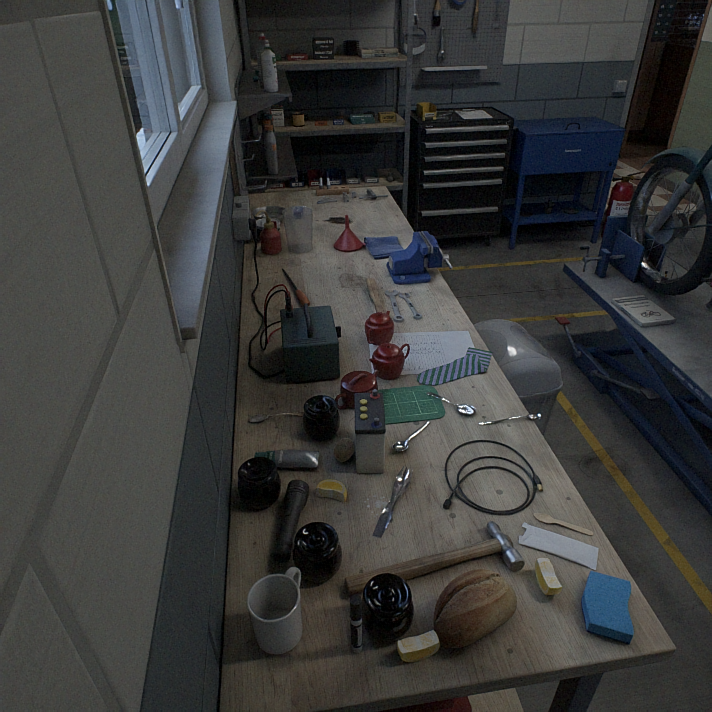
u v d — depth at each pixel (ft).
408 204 14.091
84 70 1.587
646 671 5.597
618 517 7.202
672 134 17.768
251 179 9.240
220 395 3.755
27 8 1.247
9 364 1.008
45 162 1.252
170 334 2.393
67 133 1.414
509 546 3.258
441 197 13.406
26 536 1.011
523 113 14.108
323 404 4.092
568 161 13.292
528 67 13.524
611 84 14.044
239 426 4.288
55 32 1.391
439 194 13.357
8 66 1.117
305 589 3.129
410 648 2.741
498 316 11.545
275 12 12.125
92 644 1.262
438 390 4.638
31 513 1.036
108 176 1.718
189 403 2.684
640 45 13.616
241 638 2.899
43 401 1.129
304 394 4.613
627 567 6.588
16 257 1.073
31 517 1.035
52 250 1.244
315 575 3.076
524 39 13.169
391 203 8.567
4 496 0.949
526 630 2.918
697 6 21.911
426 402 4.492
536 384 6.500
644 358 8.492
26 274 1.108
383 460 3.790
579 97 14.105
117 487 1.529
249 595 2.760
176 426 2.337
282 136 11.680
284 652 2.817
